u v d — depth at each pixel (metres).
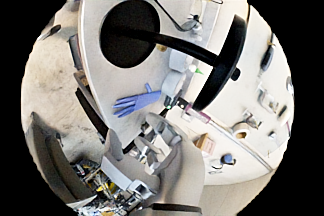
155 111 0.451
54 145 0.441
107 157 0.063
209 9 0.200
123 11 0.071
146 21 0.109
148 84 0.237
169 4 0.109
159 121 0.147
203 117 0.412
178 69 0.269
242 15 0.126
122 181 0.056
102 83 0.125
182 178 0.053
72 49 0.430
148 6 0.087
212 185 1.212
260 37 0.120
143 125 0.369
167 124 0.141
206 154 0.550
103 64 0.108
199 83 0.483
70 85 0.641
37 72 0.233
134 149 0.499
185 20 0.186
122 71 0.147
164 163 0.090
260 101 0.235
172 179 0.054
